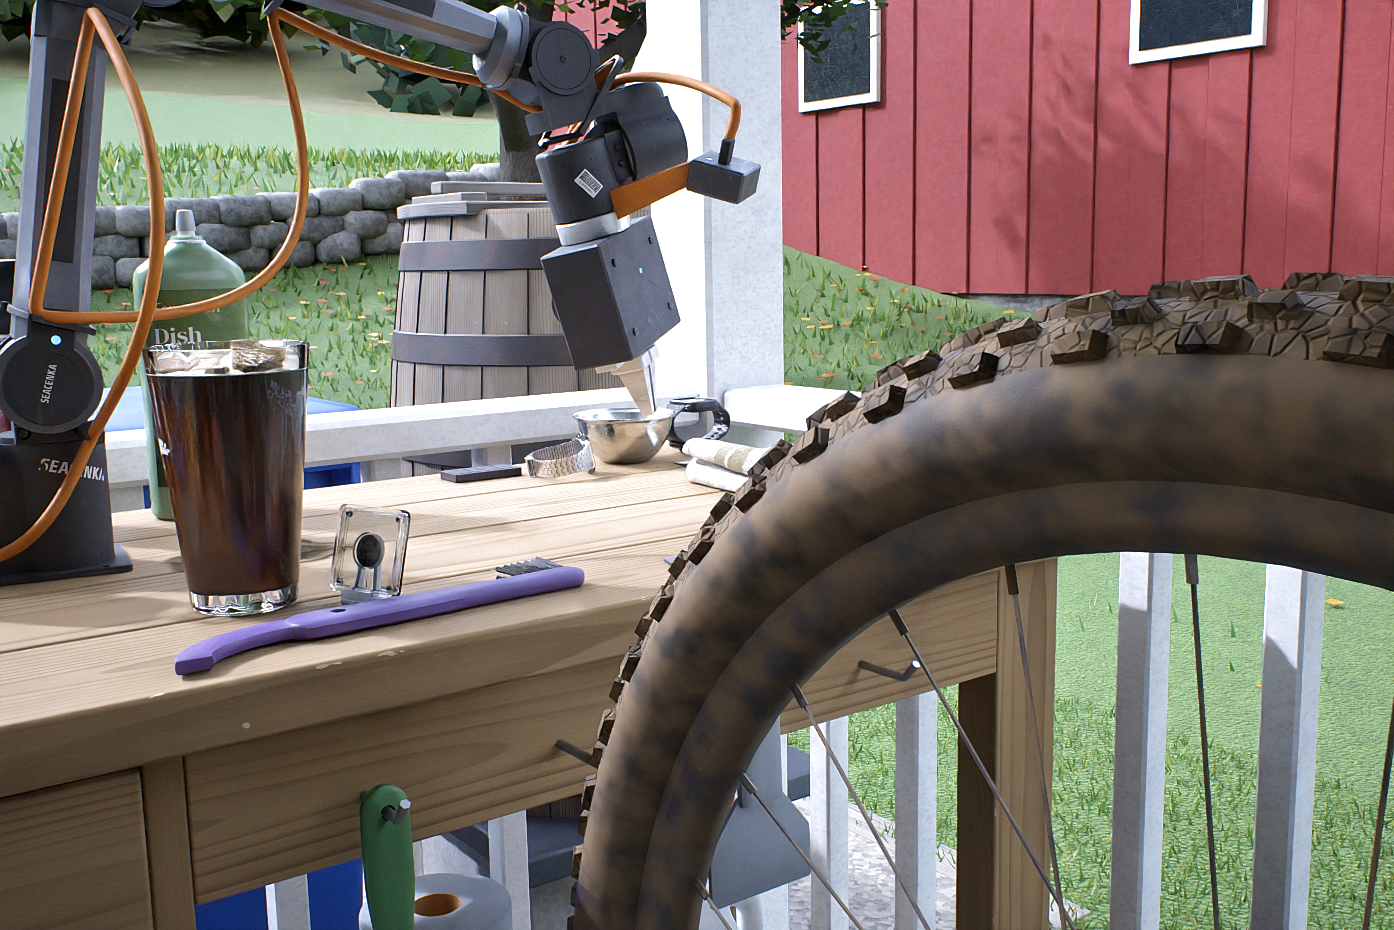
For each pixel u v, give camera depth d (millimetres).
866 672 932
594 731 800
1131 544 398
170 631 724
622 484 1167
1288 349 337
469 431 1319
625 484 1166
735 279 1475
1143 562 1095
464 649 708
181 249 1020
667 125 1023
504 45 955
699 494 1114
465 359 1724
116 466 1126
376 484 1191
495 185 1945
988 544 437
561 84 979
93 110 837
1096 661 3475
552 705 780
